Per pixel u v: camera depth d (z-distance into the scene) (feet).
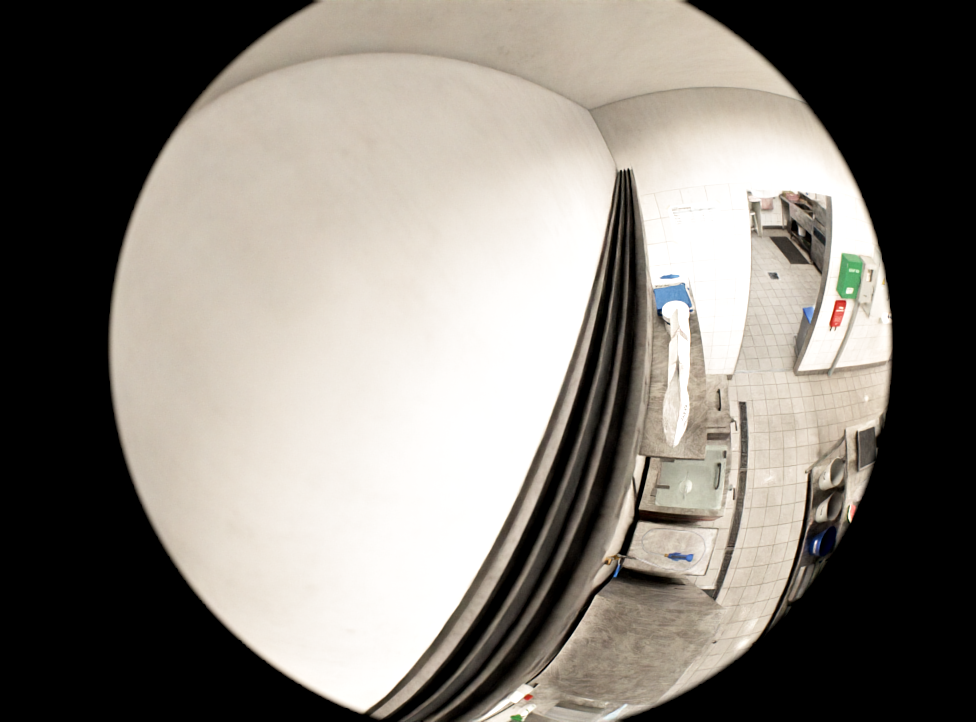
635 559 2.905
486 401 0.656
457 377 0.583
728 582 1.979
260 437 0.240
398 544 0.404
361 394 0.399
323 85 0.220
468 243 0.623
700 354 2.595
